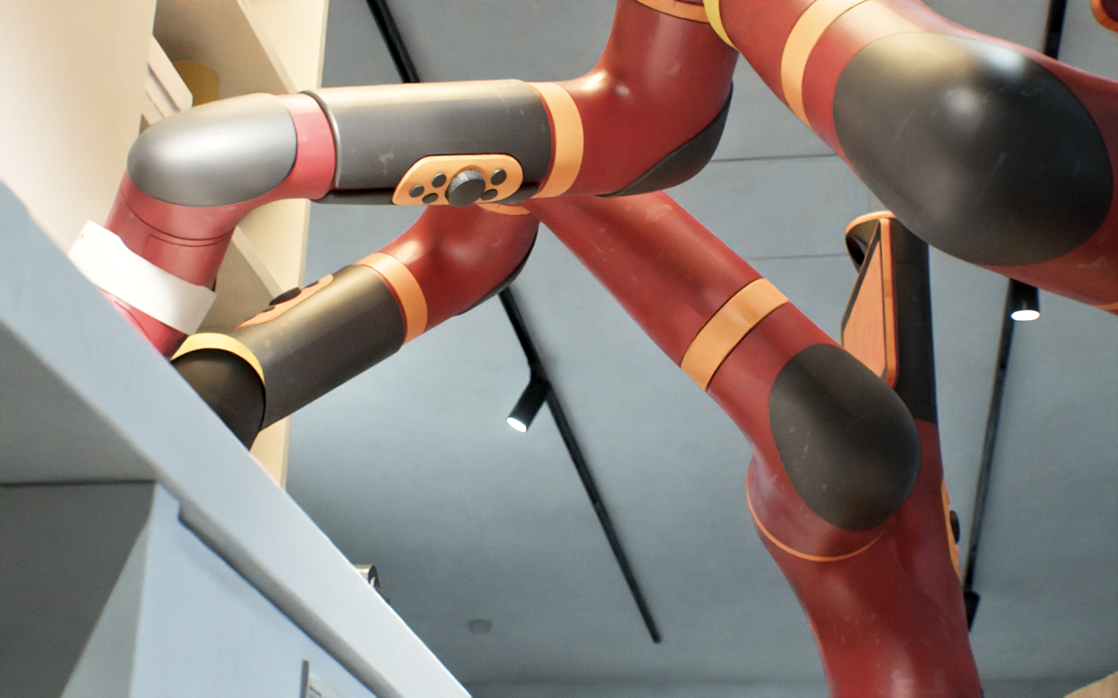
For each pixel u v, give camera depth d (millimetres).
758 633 8358
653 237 1612
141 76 1653
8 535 596
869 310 1799
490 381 5657
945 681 1644
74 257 1308
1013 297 4586
